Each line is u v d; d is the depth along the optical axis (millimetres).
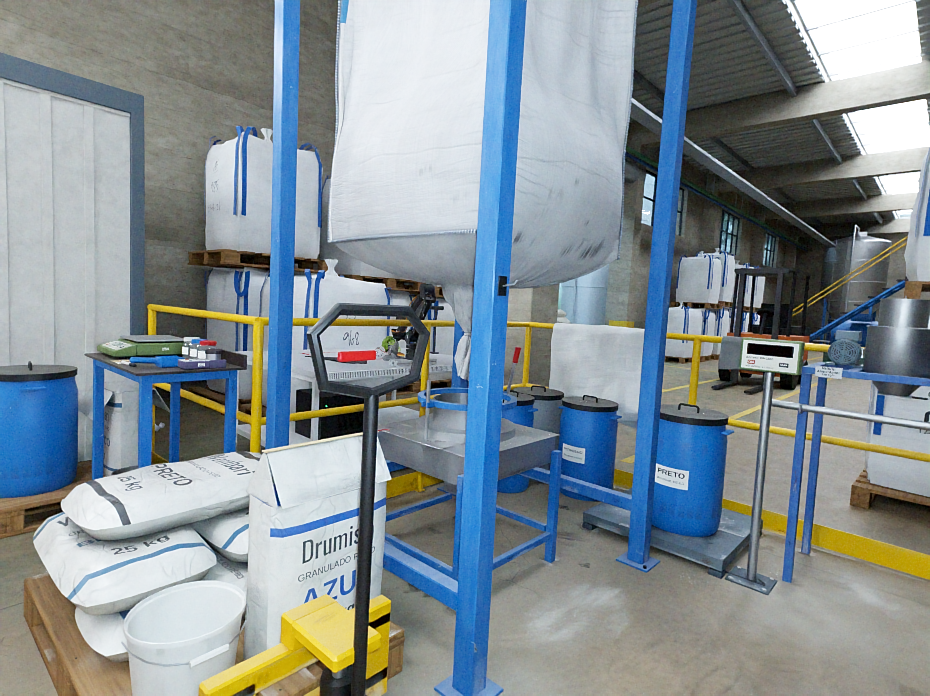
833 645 2077
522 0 1539
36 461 2717
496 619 2098
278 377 2454
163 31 5639
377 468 1739
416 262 2162
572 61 2238
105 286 3389
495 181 1547
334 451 1668
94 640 1529
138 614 1422
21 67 3000
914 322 2342
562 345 3970
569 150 2004
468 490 1642
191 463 2057
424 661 1836
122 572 1550
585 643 1983
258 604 1529
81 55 5156
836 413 2366
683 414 2805
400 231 2054
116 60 5360
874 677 1911
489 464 1622
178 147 5829
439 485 3573
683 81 2429
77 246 3267
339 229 2370
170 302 5903
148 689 1306
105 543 1681
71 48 5098
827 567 2722
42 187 3116
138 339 2651
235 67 6201
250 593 1564
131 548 1672
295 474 1543
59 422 2787
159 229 5760
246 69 6294
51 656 1759
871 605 2389
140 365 2408
